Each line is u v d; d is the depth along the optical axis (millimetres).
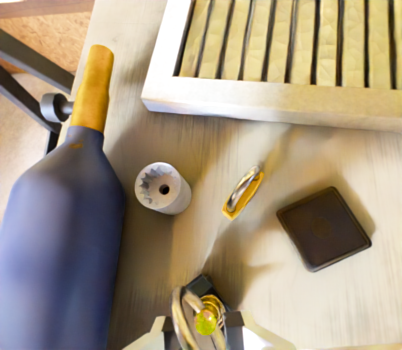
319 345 154
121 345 171
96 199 145
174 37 219
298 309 161
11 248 125
